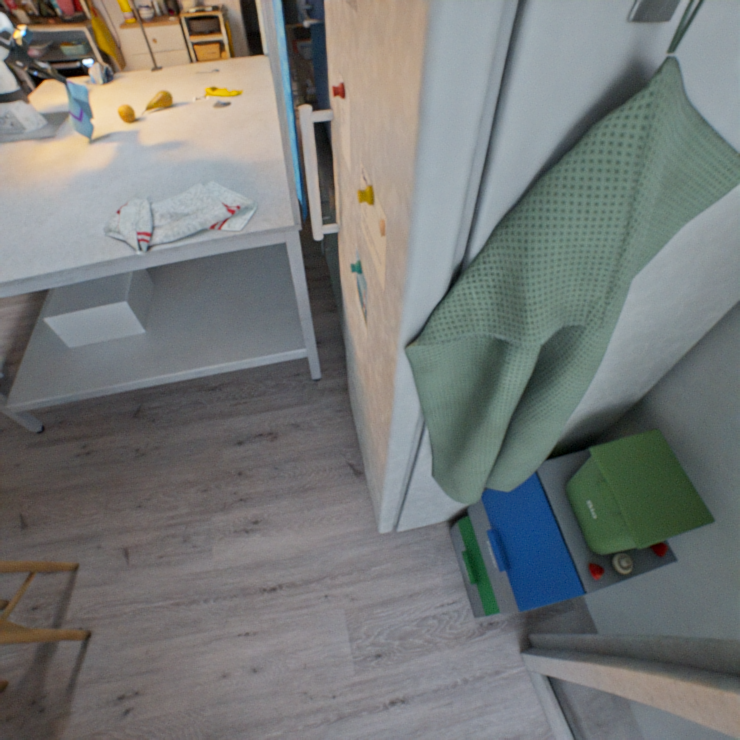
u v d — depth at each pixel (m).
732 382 0.602
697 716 0.489
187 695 1.014
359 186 0.535
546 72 0.235
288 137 0.850
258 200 1.121
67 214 1.109
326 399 1.630
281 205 1.104
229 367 1.469
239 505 1.364
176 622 1.127
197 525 1.314
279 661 1.077
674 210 0.356
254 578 1.219
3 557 1.213
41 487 1.364
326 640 1.116
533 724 0.985
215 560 1.247
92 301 1.386
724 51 0.243
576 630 1.124
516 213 0.315
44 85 1.893
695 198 0.346
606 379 0.659
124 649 1.074
